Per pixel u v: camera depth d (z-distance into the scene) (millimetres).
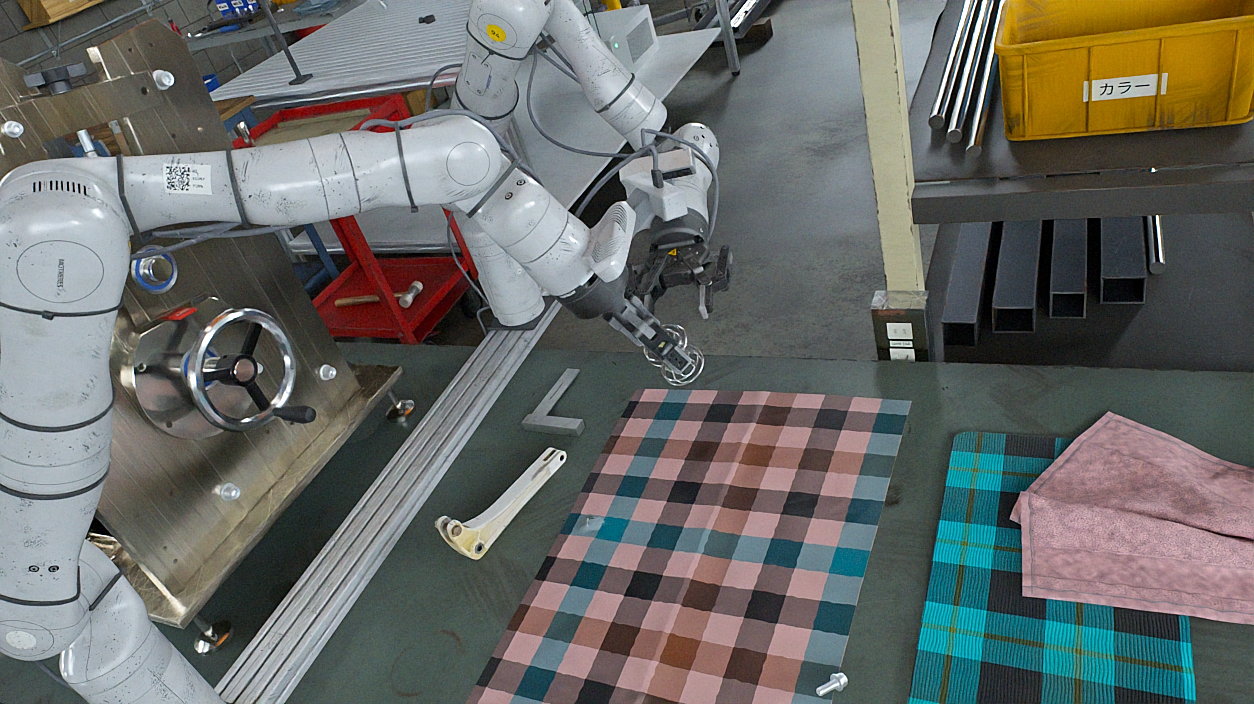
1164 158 1098
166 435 1166
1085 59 1125
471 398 1467
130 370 1112
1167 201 1069
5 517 757
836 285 2581
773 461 1196
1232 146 1078
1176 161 1086
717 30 4114
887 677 903
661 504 1189
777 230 2933
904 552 1020
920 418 1186
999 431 1128
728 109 3909
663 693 958
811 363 1343
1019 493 1037
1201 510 928
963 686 869
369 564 1224
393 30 3156
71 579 814
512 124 2644
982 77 1402
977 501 1045
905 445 1154
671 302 2756
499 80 1173
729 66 4204
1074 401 1134
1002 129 1274
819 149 3335
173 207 715
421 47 2826
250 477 1286
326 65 2994
